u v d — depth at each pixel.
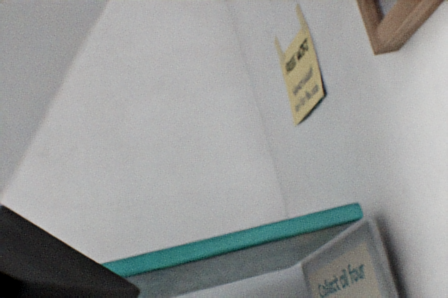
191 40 1.564
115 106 1.517
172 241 1.480
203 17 1.578
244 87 1.560
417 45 0.952
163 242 1.477
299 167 1.409
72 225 1.461
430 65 0.934
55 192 1.468
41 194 1.464
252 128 1.545
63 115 1.499
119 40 1.544
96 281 0.111
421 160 1.003
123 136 1.507
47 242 0.119
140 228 1.477
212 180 1.514
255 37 1.476
